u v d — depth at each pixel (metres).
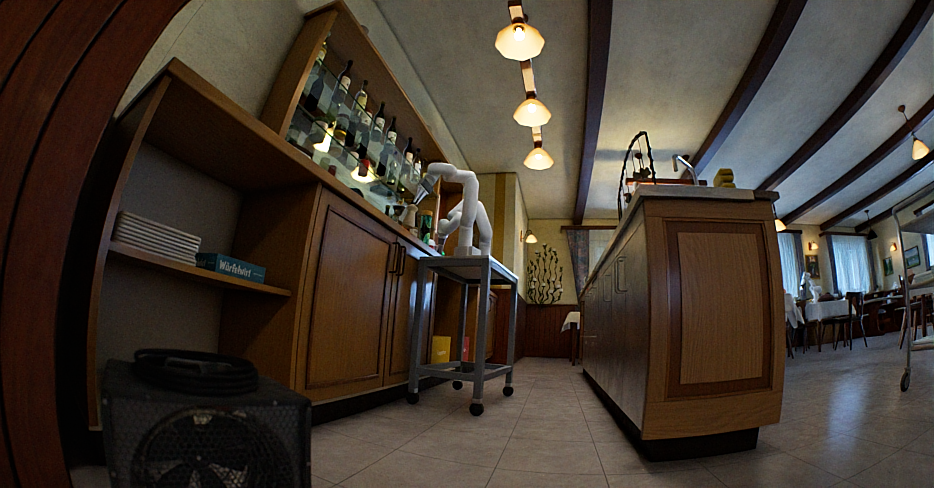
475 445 1.042
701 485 0.560
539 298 6.042
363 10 1.833
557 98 2.969
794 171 2.888
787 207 4.146
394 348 1.538
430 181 1.897
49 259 0.168
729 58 1.875
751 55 1.732
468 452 0.968
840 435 0.467
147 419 0.219
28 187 0.128
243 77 1.052
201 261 0.724
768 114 2.309
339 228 1.135
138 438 0.202
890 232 2.913
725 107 2.462
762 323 0.737
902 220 2.458
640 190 0.936
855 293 2.183
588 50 2.221
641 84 2.536
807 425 0.677
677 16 1.689
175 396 0.252
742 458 0.637
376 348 1.376
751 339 0.740
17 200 0.115
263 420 0.352
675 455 0.768
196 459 0.321
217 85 0.934
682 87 2.418
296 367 0.897
